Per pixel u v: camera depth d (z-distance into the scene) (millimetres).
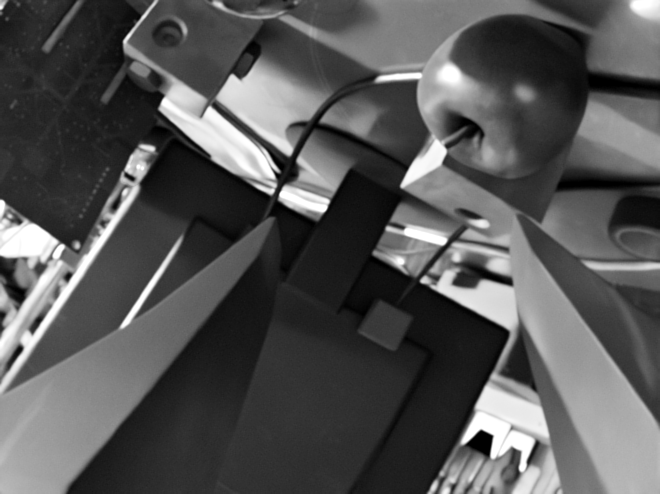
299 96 468
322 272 454
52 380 71
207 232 466
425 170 313
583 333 75
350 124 458
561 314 84
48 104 406
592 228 377
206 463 86
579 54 230
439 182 312
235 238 480
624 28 222
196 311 89
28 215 376
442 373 441
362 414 412
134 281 459
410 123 400
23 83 397
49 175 394
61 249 1012
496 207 298
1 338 945
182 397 78
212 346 88
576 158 319
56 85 414
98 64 442
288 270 462
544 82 212
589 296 82
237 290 98
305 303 447
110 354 77
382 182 481
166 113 720
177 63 374
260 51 408
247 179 807
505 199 290
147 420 69
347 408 414
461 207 324
